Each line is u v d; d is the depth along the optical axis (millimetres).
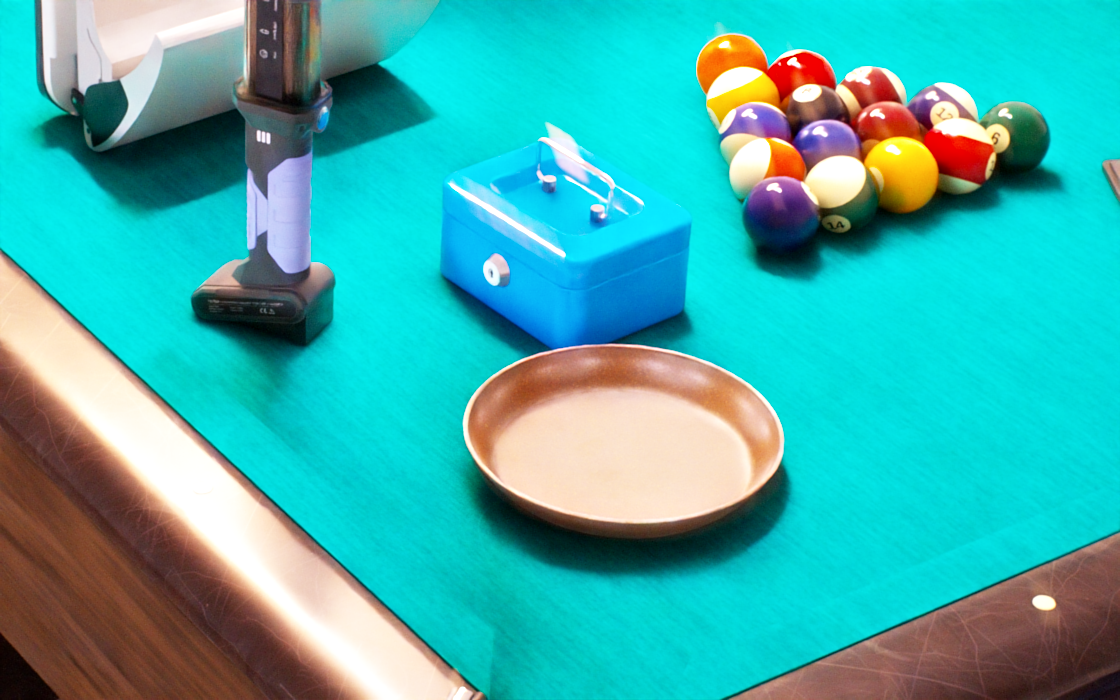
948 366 2203
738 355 2206
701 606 1956
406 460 2082
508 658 1905
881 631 1874
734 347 2215
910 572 1926
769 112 2399
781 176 2314
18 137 2441
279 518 1952
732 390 2125
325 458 2081
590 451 2088
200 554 1923
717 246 2334
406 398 2145
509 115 2499
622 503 2038
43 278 2185
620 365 2155
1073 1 2710
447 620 1868
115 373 2086
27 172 2395
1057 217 2388
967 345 2227
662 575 1982
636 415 2127
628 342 2216
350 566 1911
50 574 2112
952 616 1889
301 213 2164
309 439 2099
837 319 2252
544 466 2071
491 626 1932
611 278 2181
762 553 2006
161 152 2428
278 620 1867
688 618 1945
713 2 2685
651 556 1999
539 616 1942
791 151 2353
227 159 2422
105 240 2312
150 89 2330
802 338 2228
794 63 2473
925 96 2437
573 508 2032
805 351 2214
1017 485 2080
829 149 2369
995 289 2294
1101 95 2562
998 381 2188
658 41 2619
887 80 2454
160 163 2414
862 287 2291
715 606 1956
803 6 2684
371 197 2380
